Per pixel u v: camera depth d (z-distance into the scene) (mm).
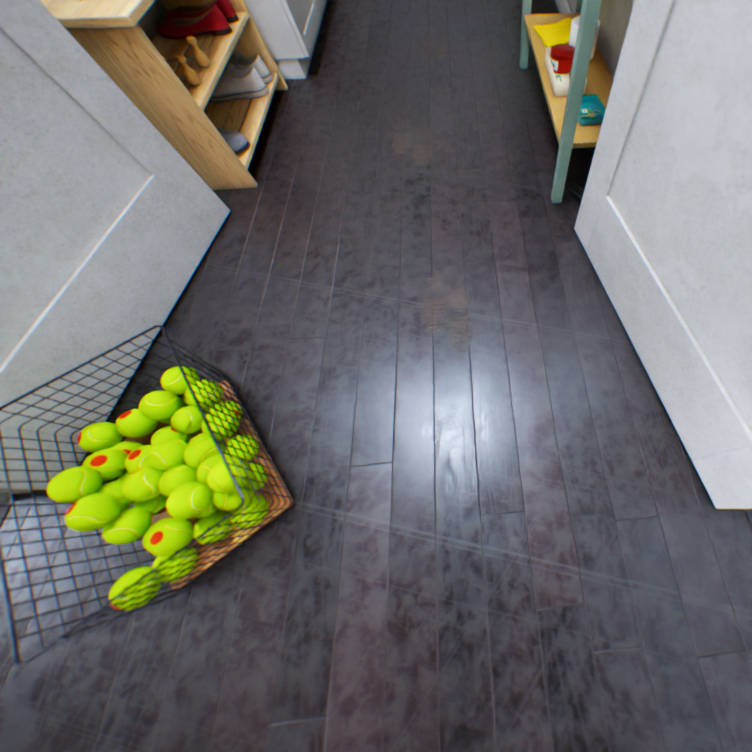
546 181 1264
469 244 1125
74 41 740
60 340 751
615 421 869
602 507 780
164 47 1146
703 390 716
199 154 1104
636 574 724
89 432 725
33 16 677
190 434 811
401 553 736
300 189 1230
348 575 717
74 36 823
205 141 1070
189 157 1109
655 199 726
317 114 1431
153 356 934
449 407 880
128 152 861
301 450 828
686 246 671
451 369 927
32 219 701
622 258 898
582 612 694
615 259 934
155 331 949
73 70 741
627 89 712
